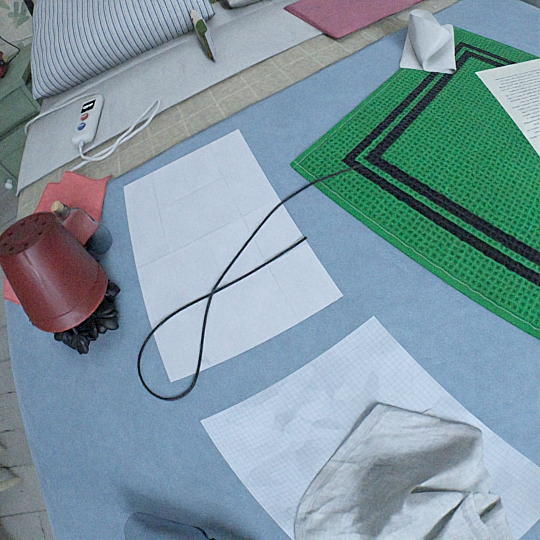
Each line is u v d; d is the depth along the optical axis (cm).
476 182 34.9
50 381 17.0
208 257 31.9
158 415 17.3
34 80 59.4
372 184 37.2
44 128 55.0
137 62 73.6
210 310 27.0
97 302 22.8
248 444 15.9
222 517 8.6
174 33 77.5
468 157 37.9
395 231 32.0
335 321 25.5
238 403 19.3
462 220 31.5
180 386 20.3
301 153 42.8
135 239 34.0
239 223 35.2
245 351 23.6
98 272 25.5
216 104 55.1
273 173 40.7
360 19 69.4
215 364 22.4
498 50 54.5
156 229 35.1
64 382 17.6
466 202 33.1
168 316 26.1
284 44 66.4
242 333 25.0
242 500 10.6
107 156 46.2
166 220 36.1
